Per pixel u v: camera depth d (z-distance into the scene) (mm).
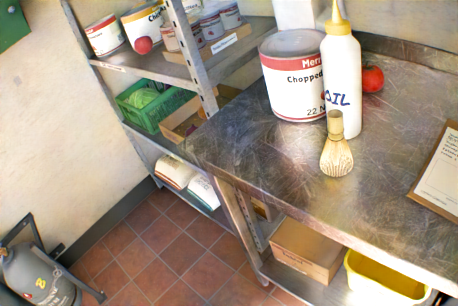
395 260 346
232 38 811
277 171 526
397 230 371
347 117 501
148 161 1716
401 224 375
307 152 541
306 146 554
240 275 1290
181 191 1600
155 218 1686
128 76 1498
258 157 566
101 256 1549
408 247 344
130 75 1505
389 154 480
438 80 594
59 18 1100
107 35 1121
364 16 716
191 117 1328
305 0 608
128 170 1688
